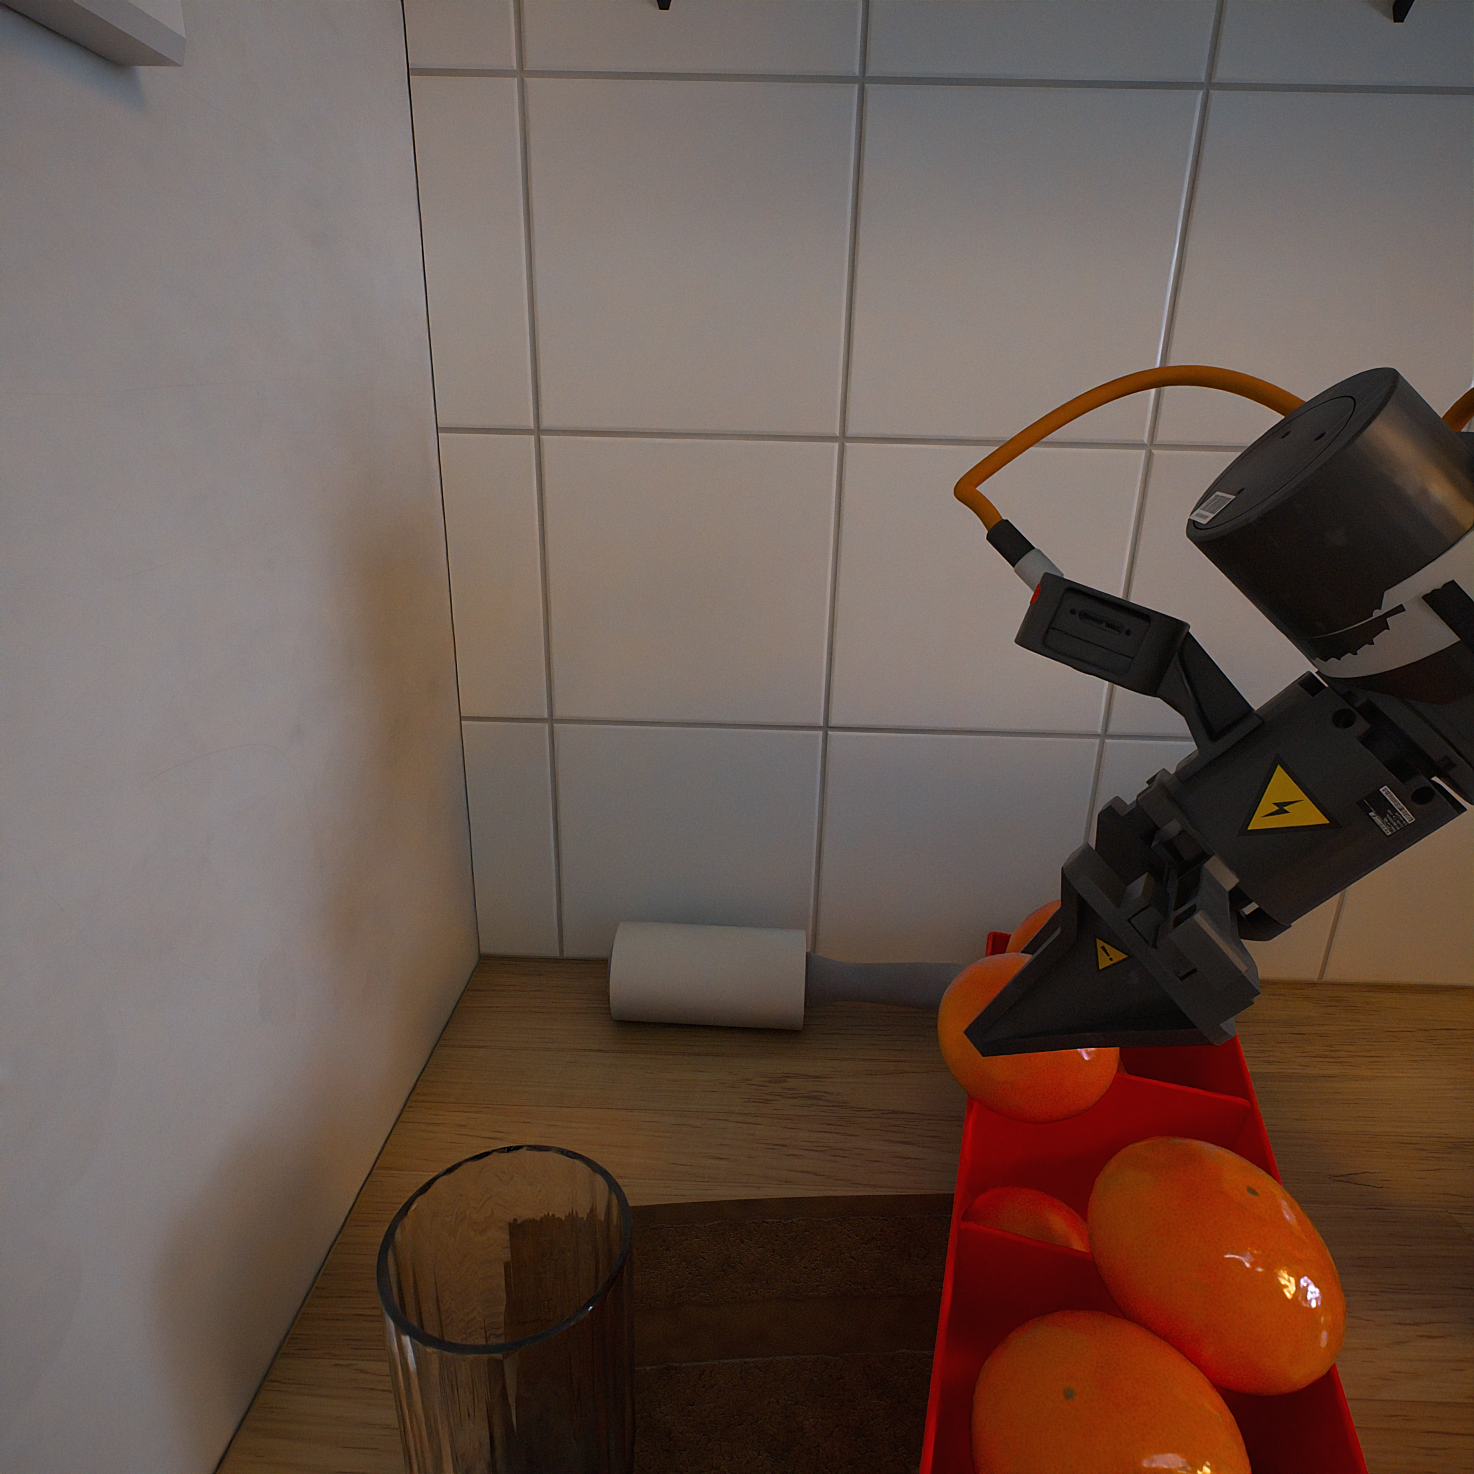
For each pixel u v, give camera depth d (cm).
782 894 53.9
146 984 24.9
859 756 51.0
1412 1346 33.4
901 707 50.0
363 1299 34.2
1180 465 45.6
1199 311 43.3
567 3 40.0
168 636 25.4
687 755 51.2
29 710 20.6
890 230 42.5
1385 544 23.2
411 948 44.5
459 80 41.0
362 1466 28.8
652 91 40.9
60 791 21.6
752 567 47.7
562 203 42.5
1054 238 42.5
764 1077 46.1
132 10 20.4
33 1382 21.3
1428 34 39.6
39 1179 21.3
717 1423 29.9
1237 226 42.1
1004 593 47.8
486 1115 43.2
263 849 30.7
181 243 25.5
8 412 19.8
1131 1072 43.5
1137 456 45.5
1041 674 49.2
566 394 45.2
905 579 47.7
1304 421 26.2
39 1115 21.2
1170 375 31.6
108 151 22.6
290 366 31.6
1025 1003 30.1
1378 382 23.9
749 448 45.8
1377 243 42.2
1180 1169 24.2
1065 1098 30.9
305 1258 34.5
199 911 27.2
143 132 23.8
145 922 24.8
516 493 46.8
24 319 20.2
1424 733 25.0
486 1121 42.8
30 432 20.4
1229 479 27.6
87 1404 23.1
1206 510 27.2
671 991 47.5
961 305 43.5
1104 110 40.8
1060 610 29.7
